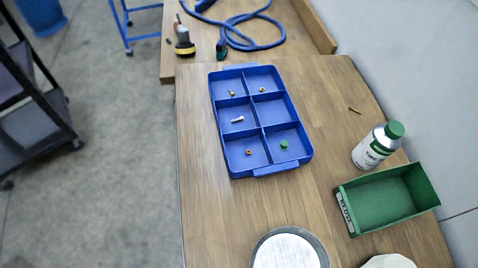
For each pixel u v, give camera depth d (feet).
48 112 4.112
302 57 2.370
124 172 5.178
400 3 1.691
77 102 6.138
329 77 2.241
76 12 8.568
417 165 1.537
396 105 1.953
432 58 1.507
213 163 1.702
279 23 3.278
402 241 1.462
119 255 4.266
